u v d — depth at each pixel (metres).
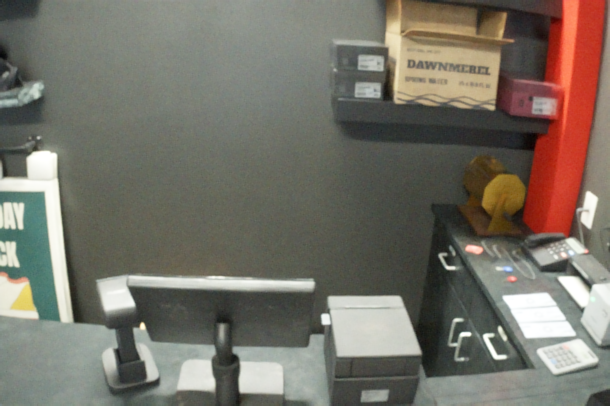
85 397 0.825
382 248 2.214
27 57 1.816
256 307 0.759
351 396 0.827
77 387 0.846
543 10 1.620
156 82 1.900
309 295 0.735
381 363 0.808
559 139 1.719
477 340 1.611
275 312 0.772
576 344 1.202
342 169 2.073
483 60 1.664
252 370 0.931
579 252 1.606
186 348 0.993
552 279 1.564
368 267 2.244
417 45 1.638
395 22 1.681
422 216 2.168
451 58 1.658
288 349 1.013
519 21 1.873
